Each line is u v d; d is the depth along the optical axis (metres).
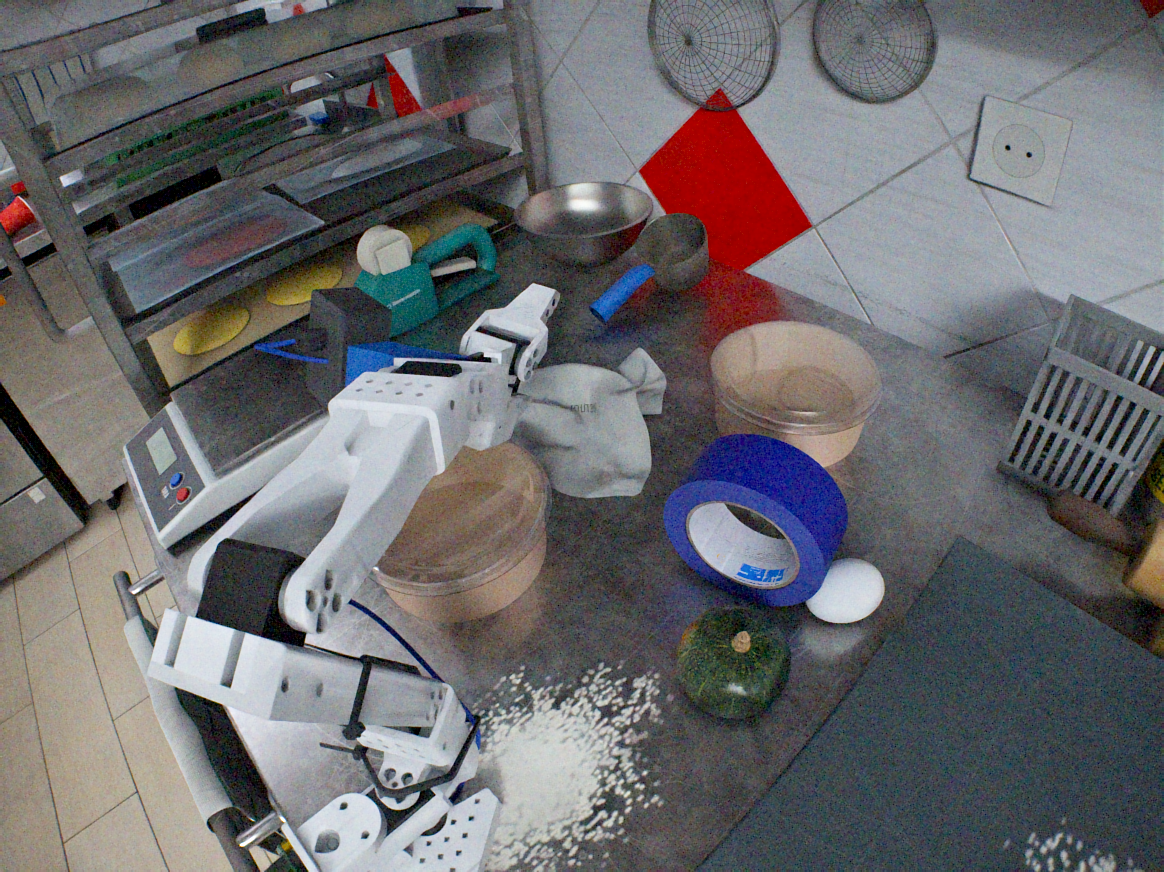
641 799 0.360
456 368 0.312
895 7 0.511
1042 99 0.458
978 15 0.459
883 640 0.421
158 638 0.179
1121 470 0.430
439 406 0.270
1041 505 0.488
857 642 0.422
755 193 0.762
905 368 0.636
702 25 0.680
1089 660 0.358
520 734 0.397
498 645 0.447
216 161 1.479
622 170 0.911
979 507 0.495
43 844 1.037
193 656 0.175
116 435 1.636
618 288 0.720
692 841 0.338
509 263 0.865
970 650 0.380
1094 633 0.371
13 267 0.516
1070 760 0.313
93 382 1.527
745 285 0.776
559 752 0.386
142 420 1.678
